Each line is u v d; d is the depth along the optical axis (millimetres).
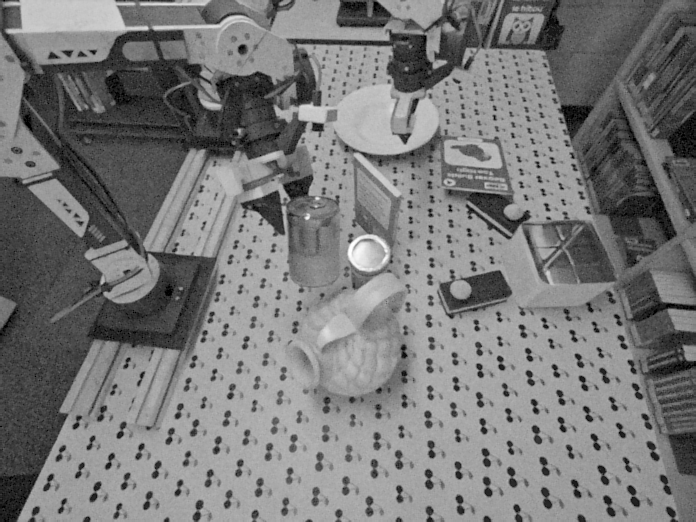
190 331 618
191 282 649
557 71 1747
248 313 677
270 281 710
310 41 1220
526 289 617
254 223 788
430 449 544
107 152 2026
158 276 588
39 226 1765
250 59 376
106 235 462
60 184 381
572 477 517
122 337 615
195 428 576
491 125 916
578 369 594
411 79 577
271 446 557
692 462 1052
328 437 560
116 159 1992
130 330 621
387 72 596
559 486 512
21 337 1460
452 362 610
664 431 1082
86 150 2044
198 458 553
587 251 643
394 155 877
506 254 691
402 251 731
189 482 537
